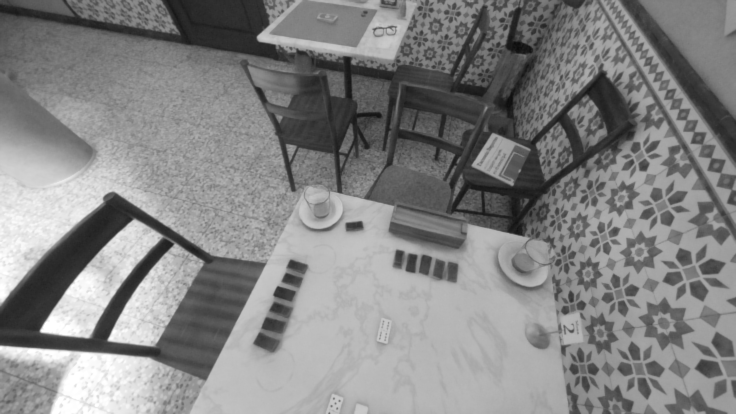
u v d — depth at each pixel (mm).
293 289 596
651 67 850
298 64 2346
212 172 1729
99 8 2582
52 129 1525
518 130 1858
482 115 879
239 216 1548
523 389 503
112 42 2630
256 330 547
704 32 705
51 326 1197
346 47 1223
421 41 2066
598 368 781
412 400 489
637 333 691
